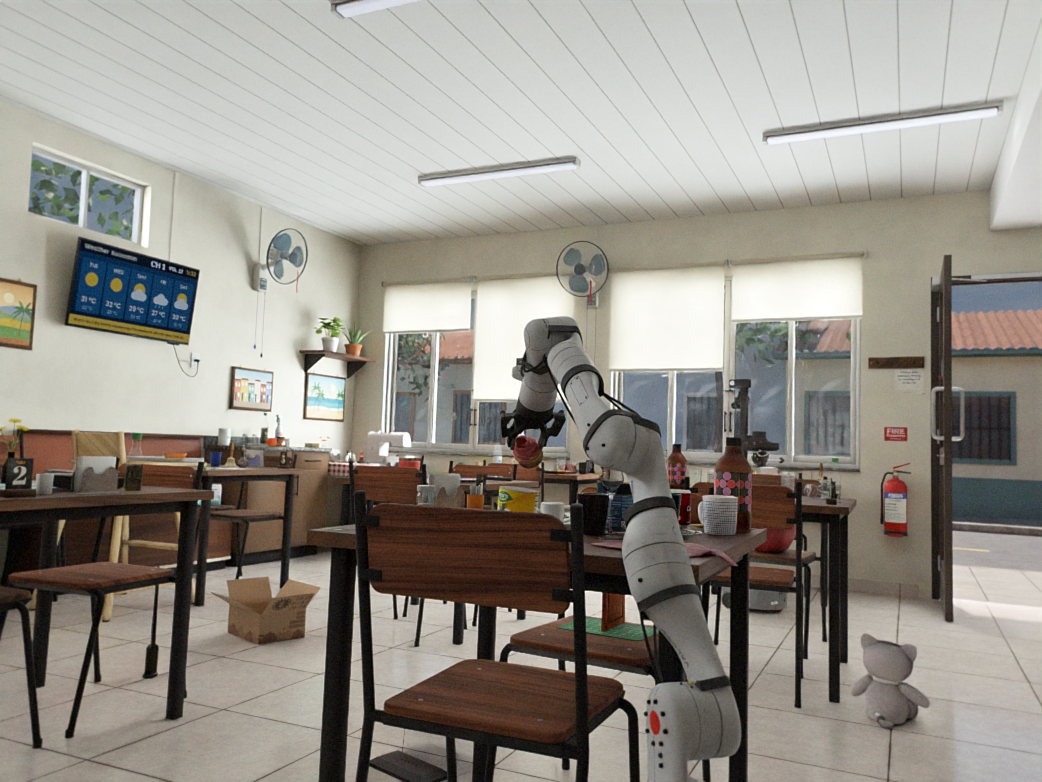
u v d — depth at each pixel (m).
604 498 1.784
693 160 5.428
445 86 4.444
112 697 2.983
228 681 3.213
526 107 4.678
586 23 3.744
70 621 4.164
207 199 6.310
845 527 3.891
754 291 6.399
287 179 6.120
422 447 7.688
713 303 6.525
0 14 3.889
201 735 2.627
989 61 3.994
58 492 2.545
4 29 4.030
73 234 5.310
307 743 2.583
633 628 2.251
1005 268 5.743
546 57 4.078
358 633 4.081
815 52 3.947
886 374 6.000
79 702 2.605
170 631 4.007
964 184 5.738
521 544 1.408
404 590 1.509
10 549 4.816
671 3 3.558
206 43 4.076
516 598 1.421
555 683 1.704
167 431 5.970
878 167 5.457
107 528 5.078
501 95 4.531
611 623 2.233
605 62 4.108
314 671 3.386
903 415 5.932
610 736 2.737
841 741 2.783
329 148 5.444
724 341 6.556
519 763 2.476
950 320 5.055
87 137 5.403
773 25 3.713
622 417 1.270
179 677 2.780
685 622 1.112
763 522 3.244
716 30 3.770
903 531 5.736
